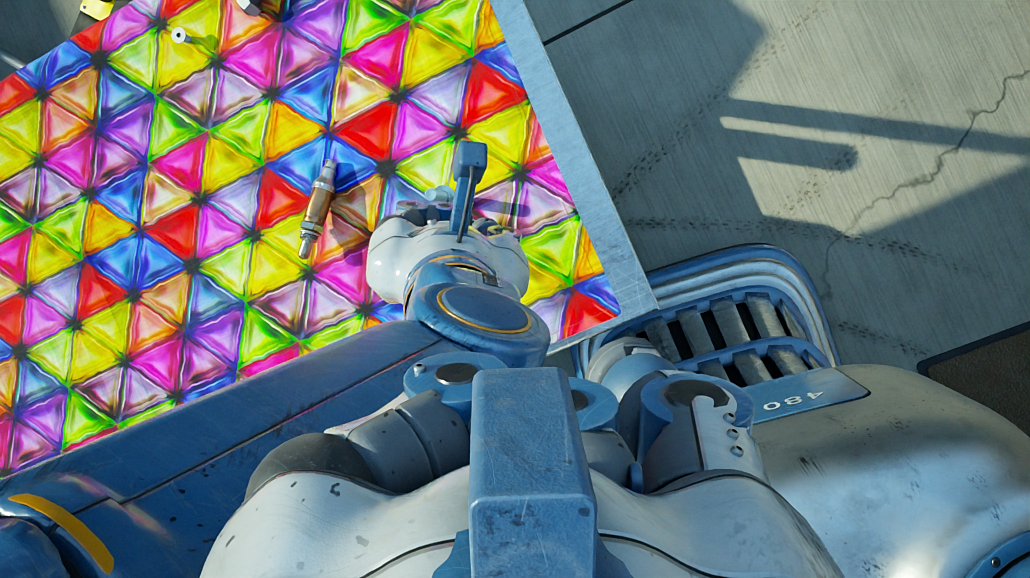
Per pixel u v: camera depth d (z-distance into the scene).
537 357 0.315
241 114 0.710
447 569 0.092
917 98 1.352
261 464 0.126
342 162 0.693
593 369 0.198
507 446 0.086
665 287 1.285
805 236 1.406
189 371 0.739
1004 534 0.399
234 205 0.718
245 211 0.716
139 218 0.738
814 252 1.404
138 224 0.740
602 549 0.095
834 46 1.374
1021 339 1.338
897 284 1.379
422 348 0.284
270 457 0.126
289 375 0.236
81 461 0.172
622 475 0.127
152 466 0.178
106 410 0.762
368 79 0.679
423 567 0.094
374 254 0.444
